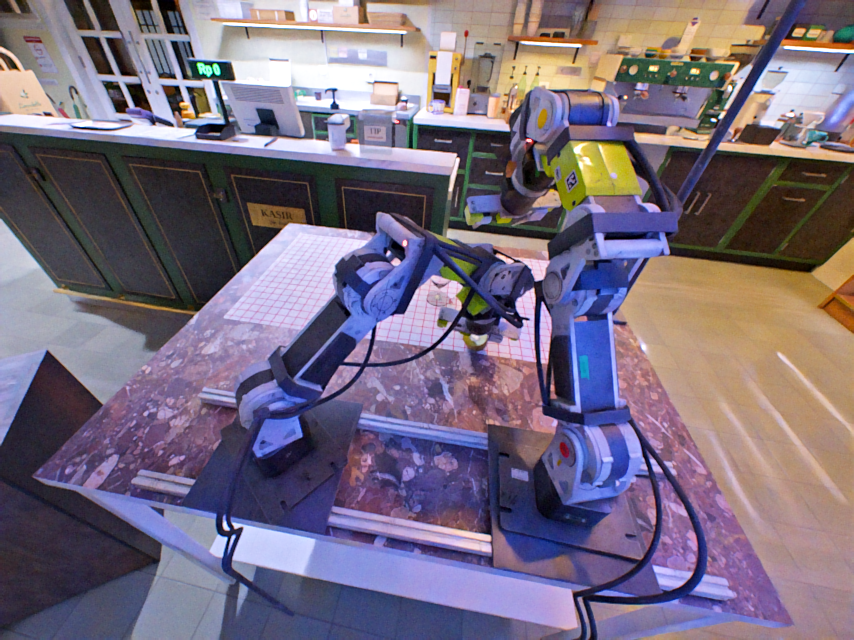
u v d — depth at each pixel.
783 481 1.381
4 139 1.388
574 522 0.425
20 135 1.361
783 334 2.135
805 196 2.411
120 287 1.883
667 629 0.538
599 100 0.358
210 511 0.433
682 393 1.723
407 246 0.348
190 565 1.080
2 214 1.675
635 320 2.180
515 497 0.454
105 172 1.397
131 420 0.555
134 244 1.641
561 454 0.389
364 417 0.557
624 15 2.398
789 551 1.183
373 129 1.104
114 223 1.575
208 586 1.041
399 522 0.437
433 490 0.490
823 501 1.324
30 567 0.833
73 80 3.437
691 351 1.973
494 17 2.536
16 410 0.709
